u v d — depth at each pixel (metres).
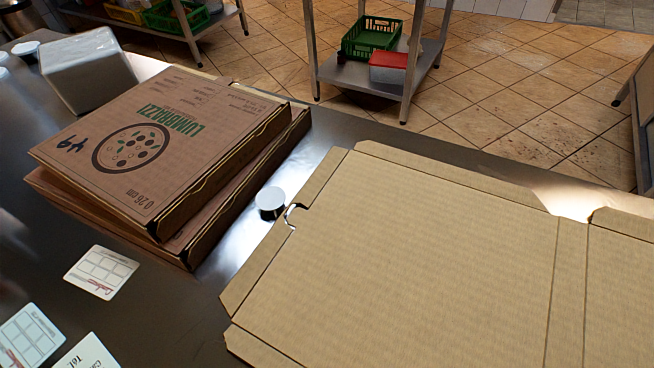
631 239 0.412
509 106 2.031
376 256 0.417
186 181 0.418
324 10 3.172
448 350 0.341
